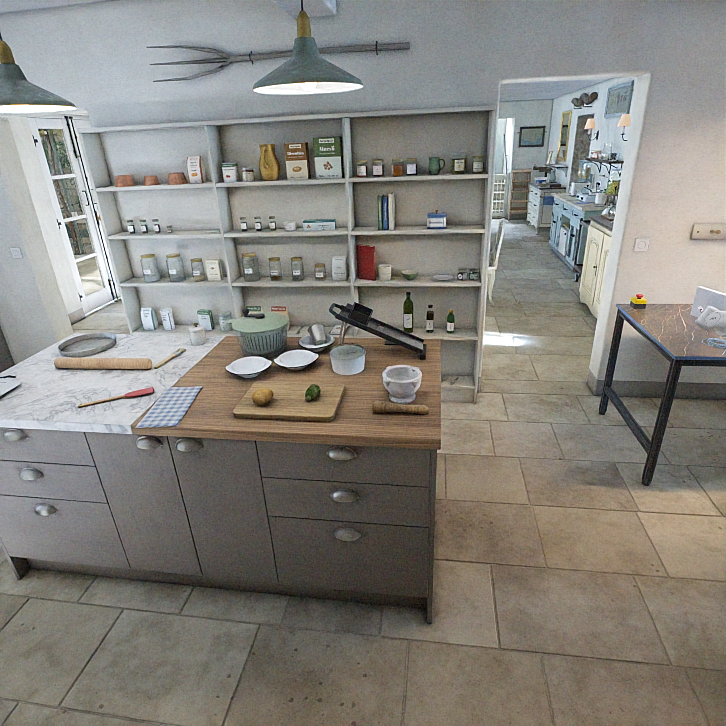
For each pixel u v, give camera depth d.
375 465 1.625
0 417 1.739
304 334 3.456
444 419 3.314
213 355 2.180
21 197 3.630
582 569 2.127
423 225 3.189
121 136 3.225
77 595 2.109
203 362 2.114
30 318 3.953
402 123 2.950
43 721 1.635
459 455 2.933
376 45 2.761
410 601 1.971
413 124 2.944
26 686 1.748
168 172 3.283
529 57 2.713
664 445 2.933
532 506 2.507
